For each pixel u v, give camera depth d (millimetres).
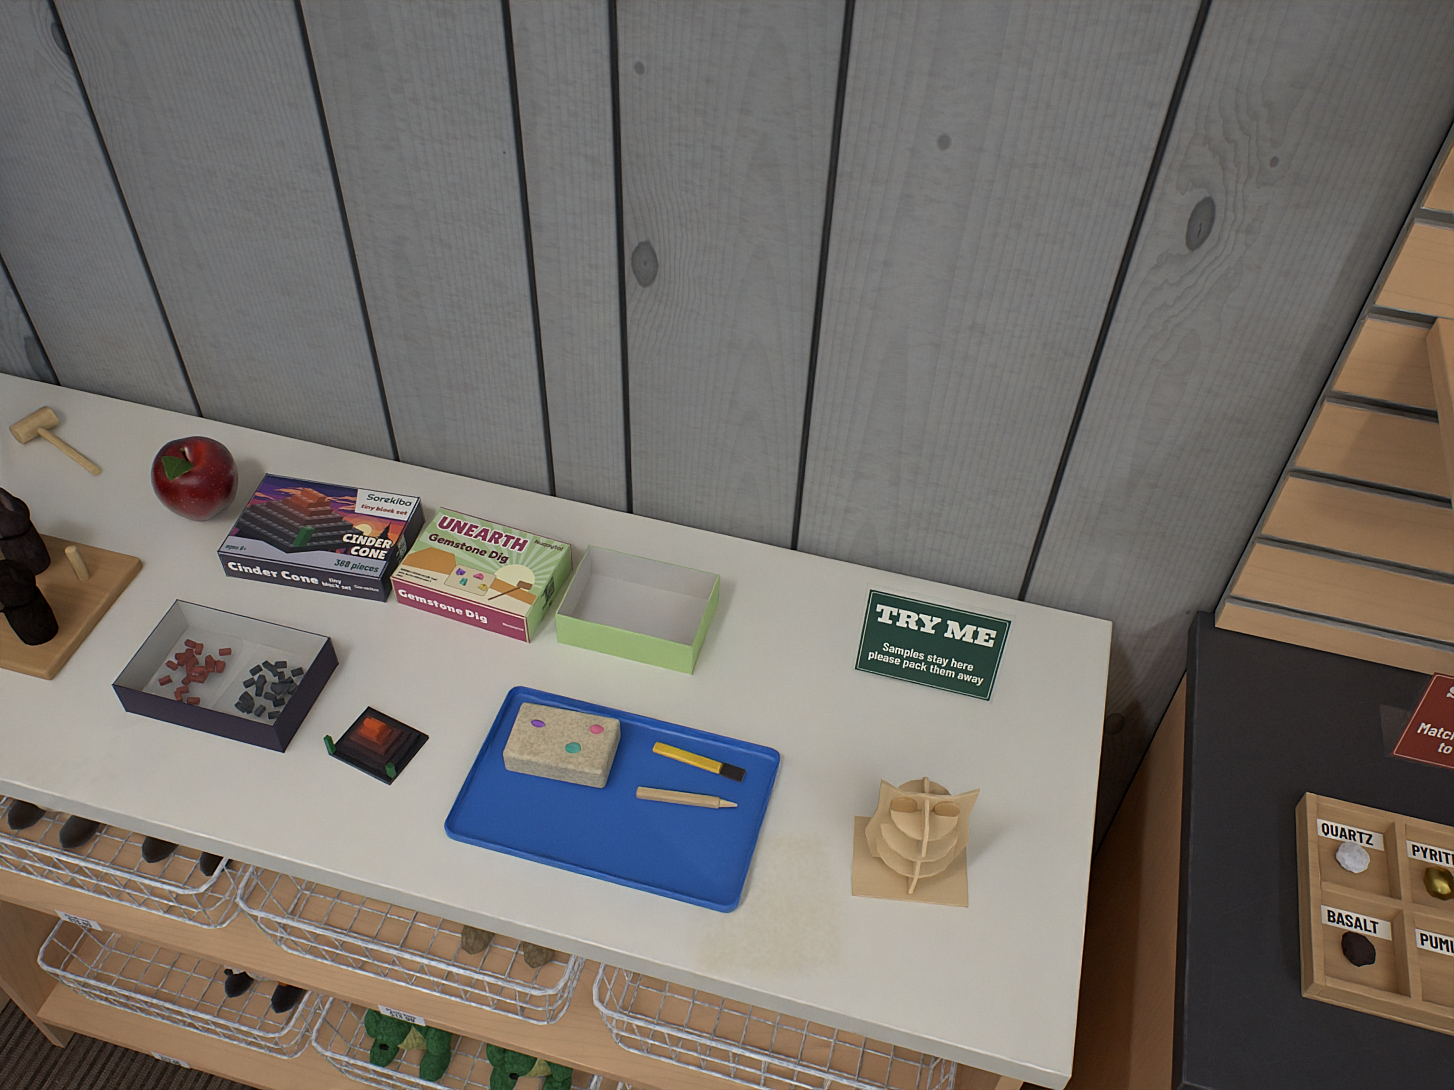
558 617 1113
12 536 1119
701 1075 1272
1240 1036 880
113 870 1279
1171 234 906
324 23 966
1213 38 804
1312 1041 879
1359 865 953
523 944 1358
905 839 957
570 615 1157
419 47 959
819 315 1043
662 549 1223
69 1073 1704
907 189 935
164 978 1682
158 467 1171
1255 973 912
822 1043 1299
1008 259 955
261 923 1304
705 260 1028
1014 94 864
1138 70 831
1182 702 1190
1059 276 954
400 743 1046
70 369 1343
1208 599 1147
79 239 1201
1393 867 956
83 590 1143
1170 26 806
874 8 847
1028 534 1149
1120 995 1173
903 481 1143
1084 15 815
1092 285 952
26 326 1311
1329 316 919
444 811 1021
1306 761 1037
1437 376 836
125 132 1093
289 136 1050
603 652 1133
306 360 1237
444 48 954
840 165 936
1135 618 1188
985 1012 926
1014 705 1113
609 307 1089
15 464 1267
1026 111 870
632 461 1217
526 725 1044
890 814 946
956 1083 1277
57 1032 1701
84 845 1417
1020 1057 904
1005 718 1104
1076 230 923
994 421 1067
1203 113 839
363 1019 1656
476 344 1162
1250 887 958
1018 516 1136
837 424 1115
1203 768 1029
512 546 1170
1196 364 977
